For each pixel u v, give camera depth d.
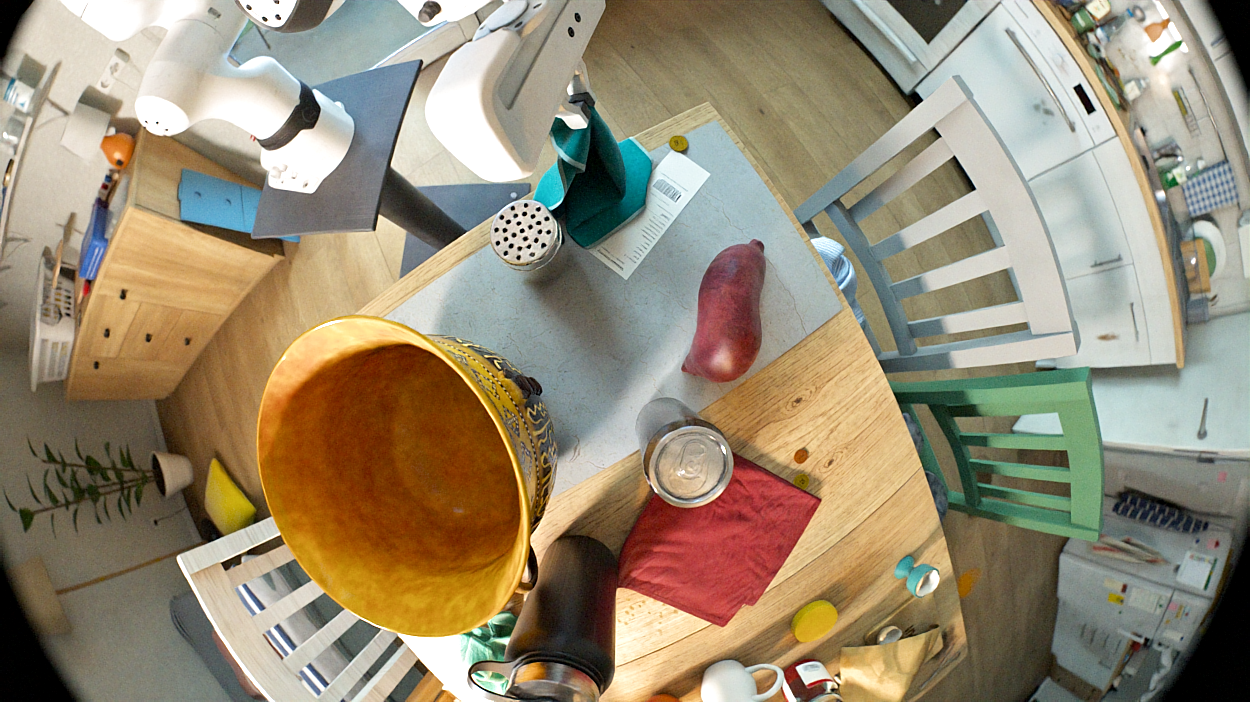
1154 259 0.363
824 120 1.271
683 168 0.453
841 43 1.326
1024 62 0.615
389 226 1.230
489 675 0.332
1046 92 0.595
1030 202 0.281
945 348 0.523
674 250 0.442
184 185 0.680
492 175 0.227
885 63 1.235
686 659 0.383
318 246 1.226
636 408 0.422
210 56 0.201
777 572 0.396
